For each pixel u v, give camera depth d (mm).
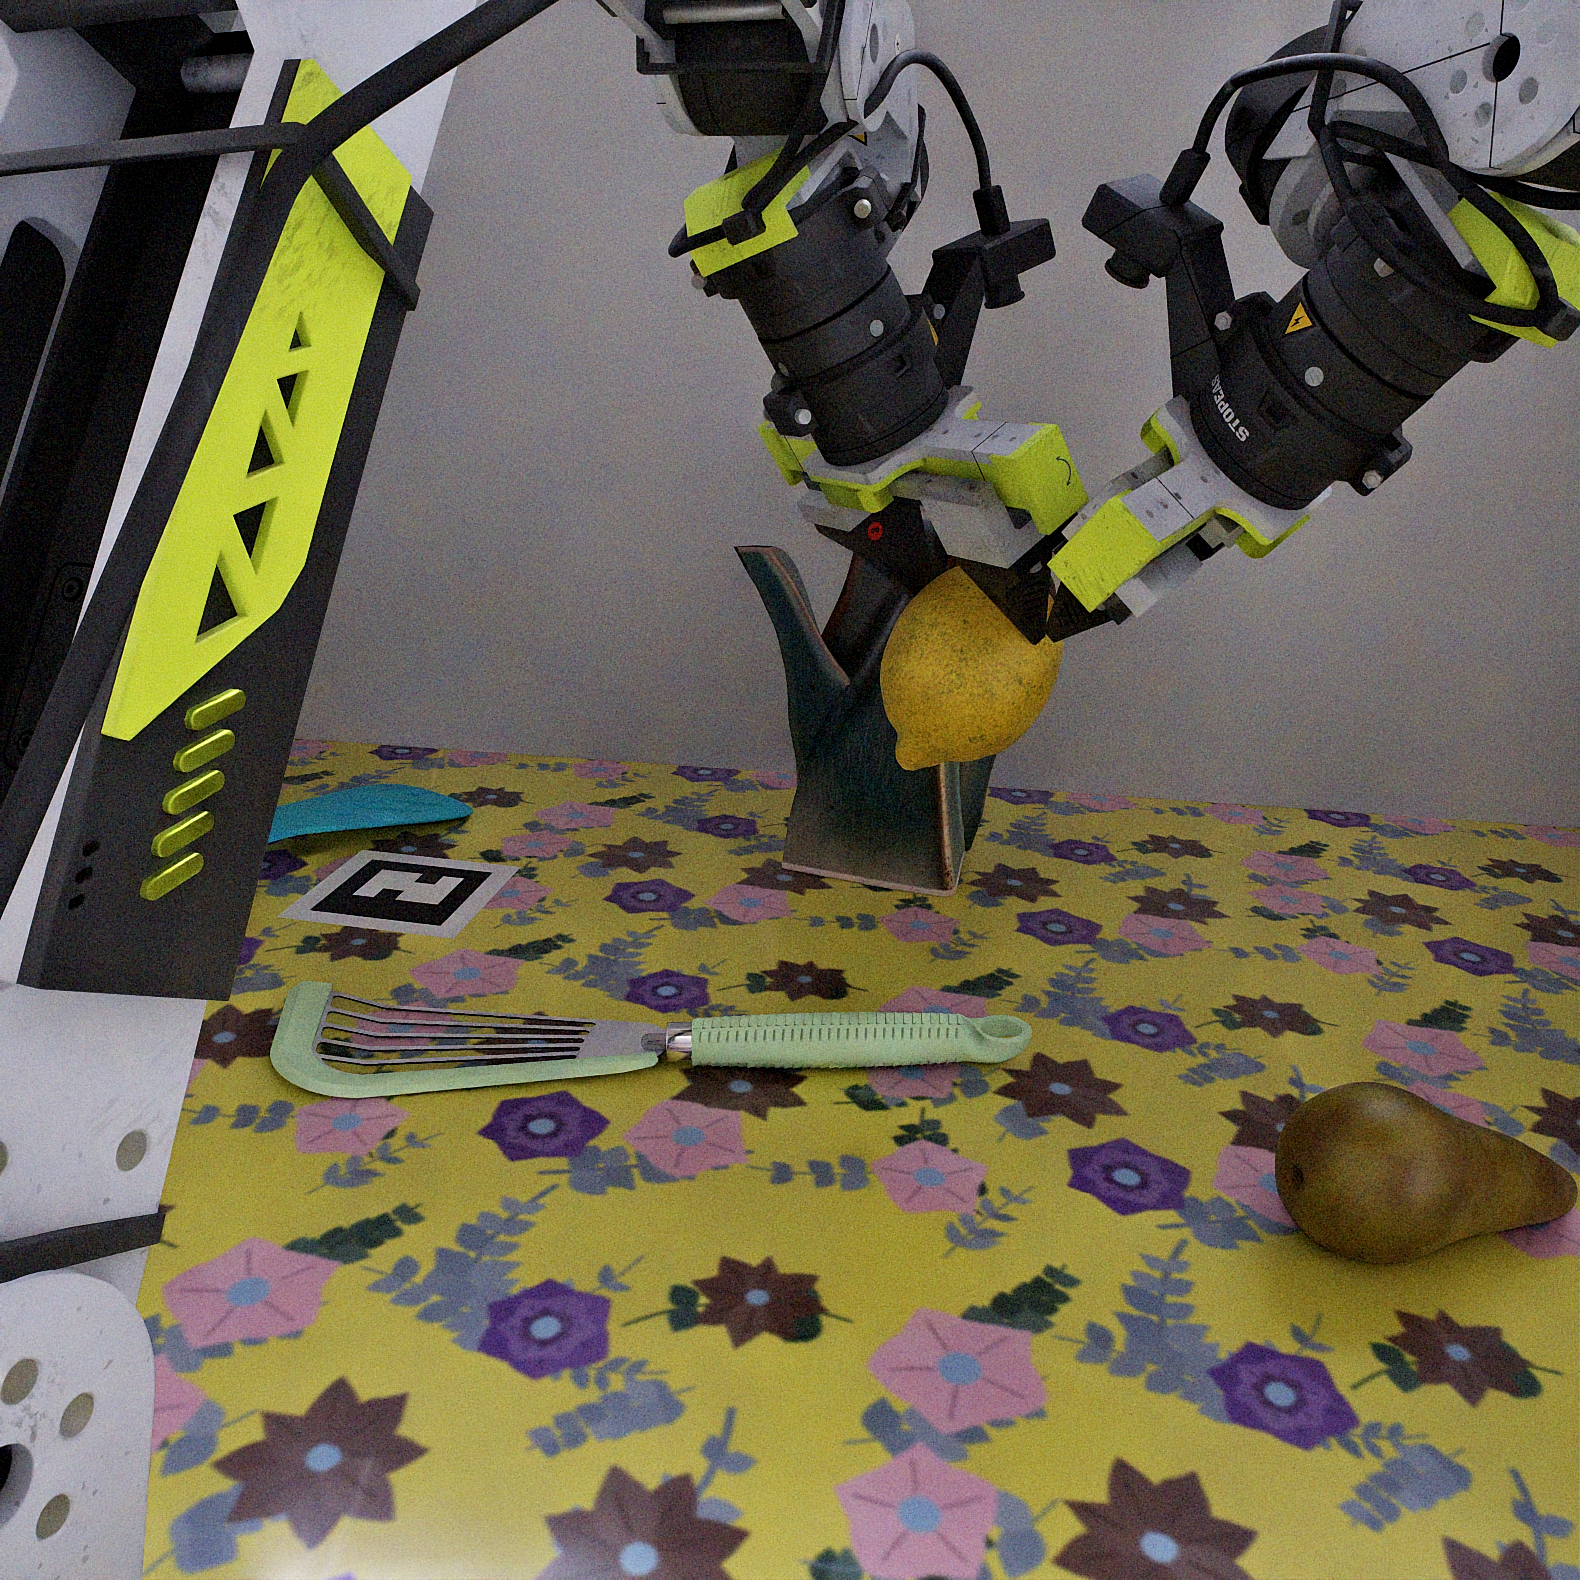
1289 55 392
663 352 840
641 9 379
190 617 168
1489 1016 612
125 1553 179
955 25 762
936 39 765
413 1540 315
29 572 205
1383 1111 415
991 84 771
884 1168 478
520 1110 503
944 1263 428
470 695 930
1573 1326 405
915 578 584
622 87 790
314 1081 502
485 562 897
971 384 830
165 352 169
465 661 922
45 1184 163
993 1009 601
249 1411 351
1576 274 353
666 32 390
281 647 189
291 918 658
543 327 842
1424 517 831
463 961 623
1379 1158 406
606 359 845
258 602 180
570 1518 325
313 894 688
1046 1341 394
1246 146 409
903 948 659
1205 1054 568
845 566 876
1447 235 352
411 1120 493
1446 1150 409
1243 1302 414
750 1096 521
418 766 904
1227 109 763
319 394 186
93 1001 168
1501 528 828
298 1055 516
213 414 166
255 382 173
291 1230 427
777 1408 364
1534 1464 350
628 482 870
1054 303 809
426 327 848
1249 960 662
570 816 822
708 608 894
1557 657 852
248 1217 432
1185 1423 363
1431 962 668
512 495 880
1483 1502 337
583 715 927
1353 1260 435
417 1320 390
